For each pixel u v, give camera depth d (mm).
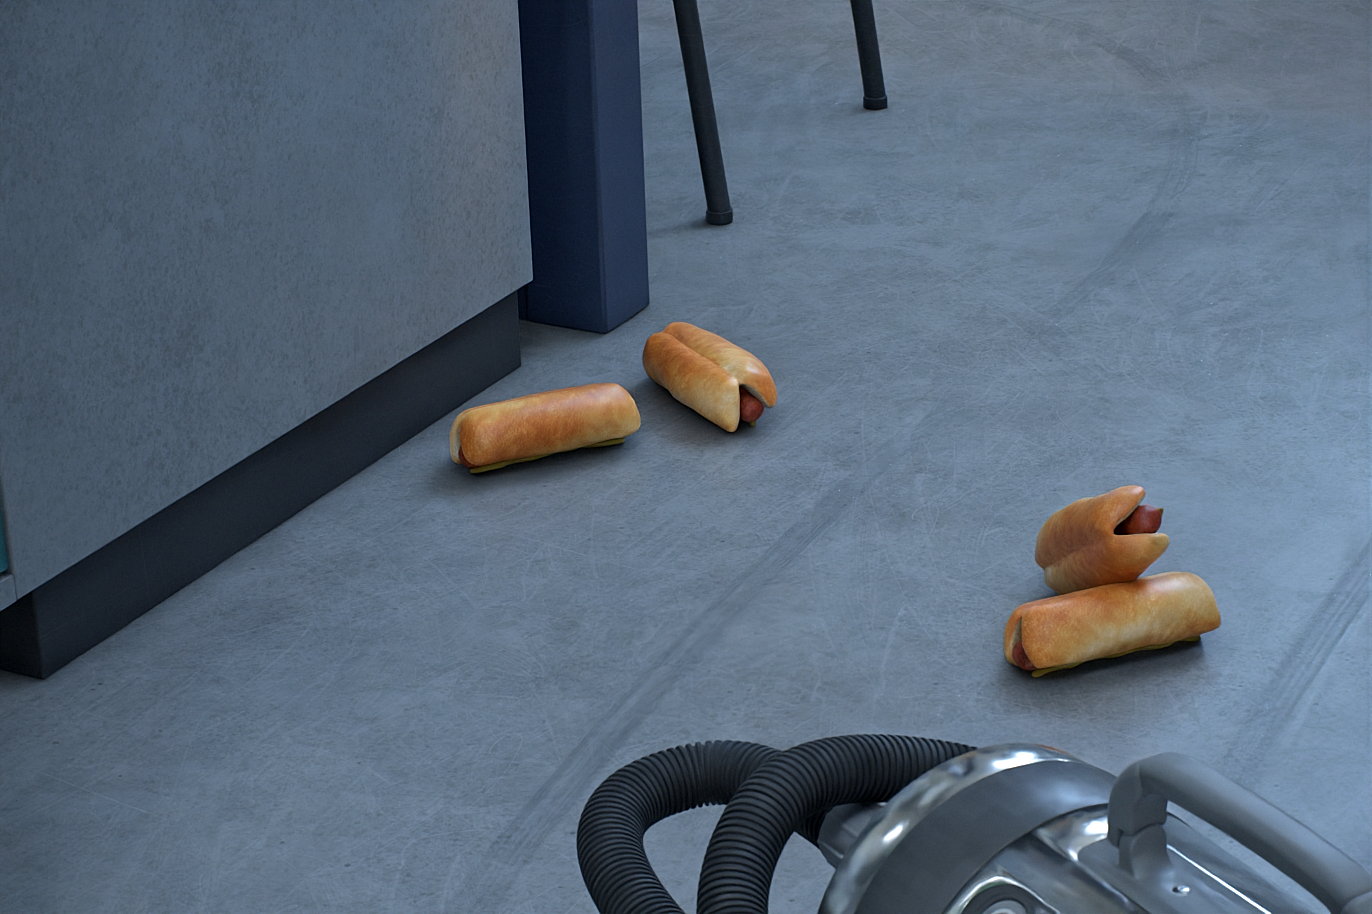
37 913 2039
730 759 1823
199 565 2471
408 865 2078
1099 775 1628
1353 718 2214
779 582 2434
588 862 1769
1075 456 2627
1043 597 2397
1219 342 2839
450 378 2741
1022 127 3398
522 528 2536
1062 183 3233
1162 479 2581
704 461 2642
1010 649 2288
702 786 1827
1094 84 3525
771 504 2562
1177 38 3670
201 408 2424
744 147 3368
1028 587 2413
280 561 2496
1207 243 3065
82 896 2056
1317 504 2528
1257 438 2648
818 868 2058
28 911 2042
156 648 2369
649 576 2451
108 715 2277
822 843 1755
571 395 2640
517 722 2248
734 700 2267
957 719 2231
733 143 3381
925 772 1750
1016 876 1545
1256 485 2564
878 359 2829
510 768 2189
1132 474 2591
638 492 2591
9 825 2141
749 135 3403
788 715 2244
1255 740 2190
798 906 2018
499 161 2735
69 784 2189
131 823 2138
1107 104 3459
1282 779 2141
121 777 2195
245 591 2450
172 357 2383
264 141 2439
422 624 2390
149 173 2324
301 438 2563
